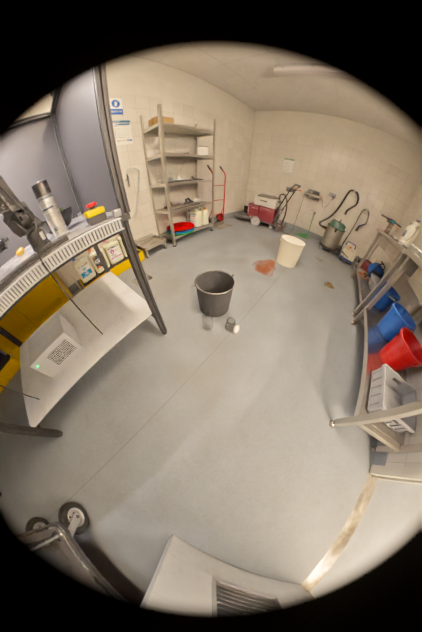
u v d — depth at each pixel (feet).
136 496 1.513
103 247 4.218
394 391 1.786
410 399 1.414
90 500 1.234
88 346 2.426
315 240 8.249
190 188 5.854
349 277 5.702
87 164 1.030
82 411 2.303
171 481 1.779
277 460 2.007
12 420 1.603
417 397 1.414
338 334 3.644
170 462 1.989
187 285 4.600
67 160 1.163
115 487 1.540
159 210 5.195
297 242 4.774
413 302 2.488
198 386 2.858
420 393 1.377
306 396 2.701
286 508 1.411
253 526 1.252
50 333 1.867
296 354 3.286
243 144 5.515
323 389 2.761
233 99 2.594
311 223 7.786
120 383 2.782
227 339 3.501
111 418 2.334
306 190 6.514
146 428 2.316
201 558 0.762
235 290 4.502
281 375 2.996
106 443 2.025
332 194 5.562
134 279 4.844
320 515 1.176
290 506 1.424
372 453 1.697
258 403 2.668
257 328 3.700
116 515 1.182
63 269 3.725
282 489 1.659
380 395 1.548
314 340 3.518
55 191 1.486
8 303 0.643
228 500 1.601
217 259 5.580
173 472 1.884
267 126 4.299
